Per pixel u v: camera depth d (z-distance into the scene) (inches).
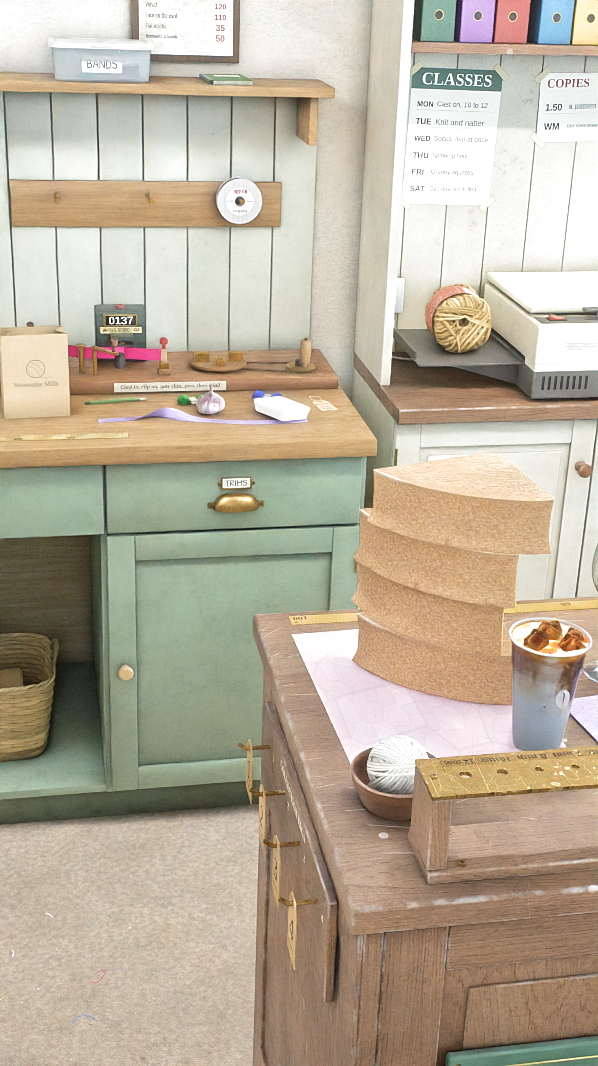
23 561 132.10
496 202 127.47
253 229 124.47
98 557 114.48
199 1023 98.89
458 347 120.59
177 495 107.99
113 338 114.30
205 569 111.26
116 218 121.51
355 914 54.88
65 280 123.14
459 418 116.77
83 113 117.84
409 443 117.60
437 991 58.41
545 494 66.35
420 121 123.17
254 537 110.61
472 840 58.32
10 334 109.70
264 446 106.84
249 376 118.53
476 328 120.00
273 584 112.96
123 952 105.39
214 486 108.28
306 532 111.31
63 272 122.83
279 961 78.85
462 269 129.42
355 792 62.21
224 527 109.84
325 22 119.06
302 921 66.61
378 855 58.03
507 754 57.91
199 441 106.48
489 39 111.86
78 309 124.38
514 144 125.64
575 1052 60.66
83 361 117.21
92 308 124.58
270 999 82.90
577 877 57.19
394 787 59.78
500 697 69.71
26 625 134.83
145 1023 98.71
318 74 120.65
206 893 112.12
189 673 114.80
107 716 115.54
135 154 119.97
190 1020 99.13
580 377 118.21
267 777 75.72
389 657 71.33
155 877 113.77
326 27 119.23
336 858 57.82
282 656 73.65
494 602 67.39
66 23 115.25
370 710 68.81
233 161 121.76
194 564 110.90
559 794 62.69
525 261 130.27
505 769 56.87
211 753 118.31
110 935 107.09
